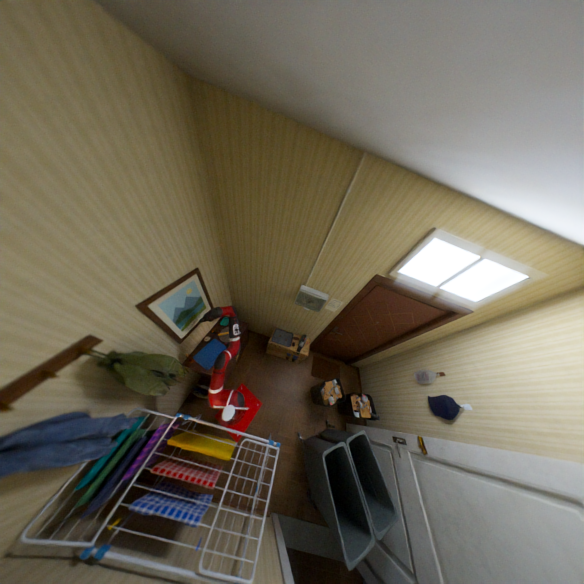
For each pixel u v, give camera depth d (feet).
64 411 1.964
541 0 0.359
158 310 2.803
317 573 3.806
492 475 2.421
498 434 3.089
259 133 2.246
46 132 1.193
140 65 1.546
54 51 1.114
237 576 2.304
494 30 0.440
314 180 2.518
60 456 1.738
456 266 3.001
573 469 1.871
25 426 1.663
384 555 3.360
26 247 1.285
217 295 4.885
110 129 1.503
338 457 4.110
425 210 2.470
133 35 1.437
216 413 5.417
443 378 4.370
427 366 4.921
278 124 2.130
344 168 2.316
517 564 1.978
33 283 1.384
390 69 0.702
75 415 2.054
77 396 2.047
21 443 1.457
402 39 0.560
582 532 1.709
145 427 3.697
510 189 1.418
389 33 0.559
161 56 1.672
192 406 5.359
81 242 1.583
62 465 1.775
